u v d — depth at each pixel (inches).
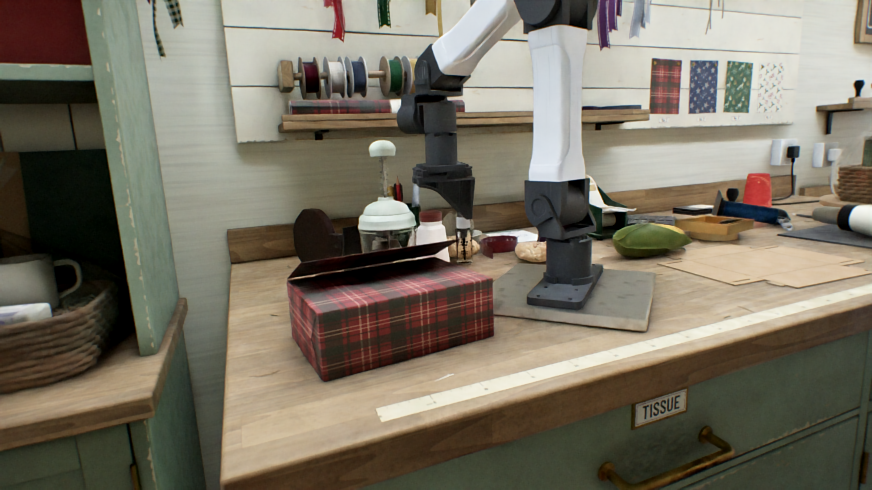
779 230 42.57
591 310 22.88
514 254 37.90
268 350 21.49
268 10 37.42
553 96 24.80
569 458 19.64
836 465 27.80
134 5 33.69
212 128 37.88
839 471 28.03
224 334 40.52
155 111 36.25
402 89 39.32
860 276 28.33
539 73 25.23
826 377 26.04
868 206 37.08
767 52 59.44
